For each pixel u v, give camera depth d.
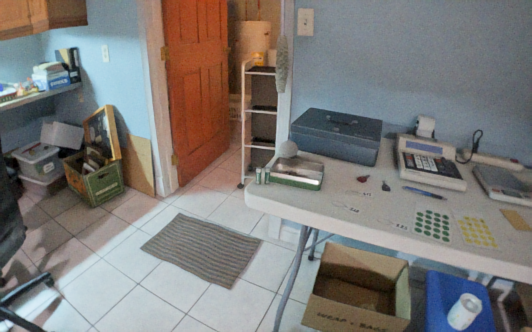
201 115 2.123
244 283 1.248
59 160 2.180
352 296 1.092
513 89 0.678
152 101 1.657
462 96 0.797
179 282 1.260
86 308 1.085
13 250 0.830
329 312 0.907
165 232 1.594
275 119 1.882
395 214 0.571
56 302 1.094
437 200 0.600
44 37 2.164
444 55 0.787
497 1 0.615
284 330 0.999
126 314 1.077
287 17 1.047
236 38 3.541
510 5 0.595
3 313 0.869
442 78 0.819
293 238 1.468
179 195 1.971
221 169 2.309
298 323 1.023
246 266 1.350
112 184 1.909
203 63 1.989
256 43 3.418
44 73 1.778
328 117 0.940
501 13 0.621
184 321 1.058
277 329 0.926
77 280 1.234
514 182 0.587
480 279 0.943
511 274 0.379
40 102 2.353
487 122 0.769
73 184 1.928
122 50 1.653
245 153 2.575
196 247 1.481
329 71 1.055
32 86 1.828
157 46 1.564
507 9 0.605
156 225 1.665
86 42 1.832
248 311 1.100
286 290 0.898
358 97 1.029
